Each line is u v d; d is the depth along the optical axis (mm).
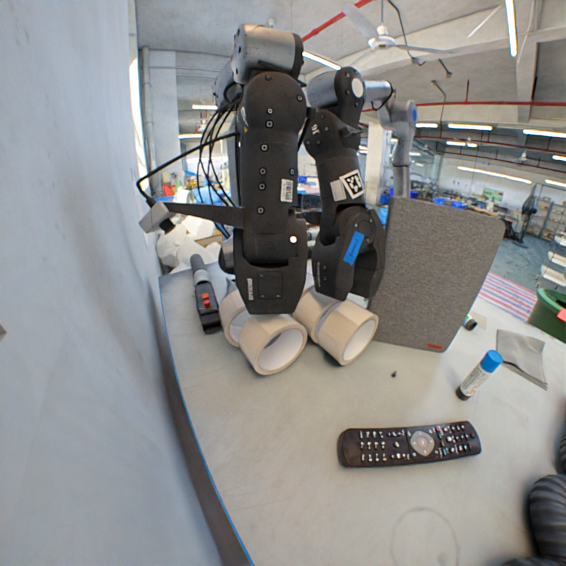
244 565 141
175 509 108
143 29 1527
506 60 1391
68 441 55
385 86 254
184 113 5512
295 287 237
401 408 237
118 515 55
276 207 199
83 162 155
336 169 245
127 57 583
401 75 2879
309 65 3080
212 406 252
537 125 2108
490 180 7028
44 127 78
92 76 164
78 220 138
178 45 2081
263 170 184
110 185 276
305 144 265
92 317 132
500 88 2059
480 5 843
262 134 172
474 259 225
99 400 98
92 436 73
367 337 327
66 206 115
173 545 74
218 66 2699
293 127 176
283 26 1887
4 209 50
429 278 267
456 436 169
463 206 3817
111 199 275
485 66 1707
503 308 1532
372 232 255
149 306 446
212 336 374
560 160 3806
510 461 132
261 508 145
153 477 111
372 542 108
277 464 188
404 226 250
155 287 705
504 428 170
